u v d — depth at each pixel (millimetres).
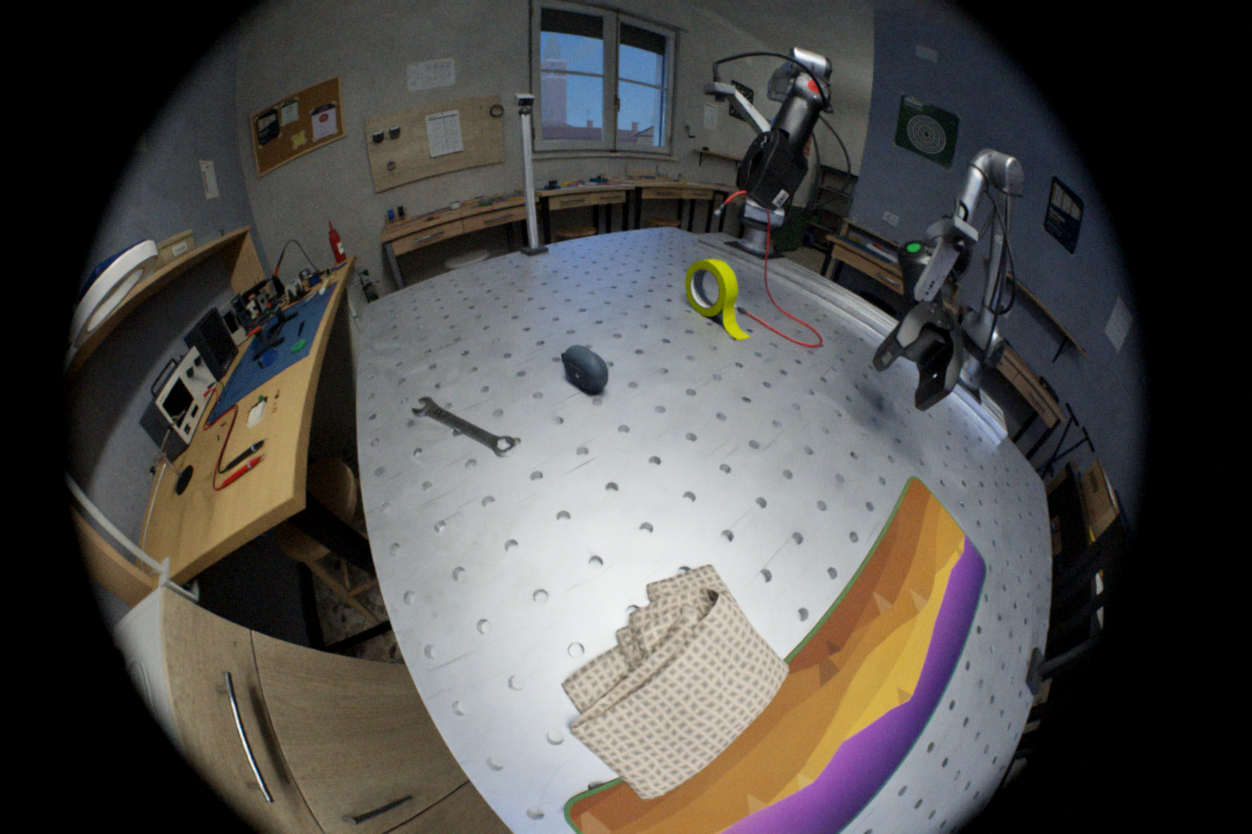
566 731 139
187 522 144
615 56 1298
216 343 359
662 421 339
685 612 169
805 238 3980
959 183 669
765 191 358
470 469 291
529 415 343
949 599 156
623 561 234
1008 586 125
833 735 108
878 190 1222
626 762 111
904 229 1214
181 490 166
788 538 241
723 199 2253
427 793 211
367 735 235
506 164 1592
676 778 99
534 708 150
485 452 306
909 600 172
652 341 448
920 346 248
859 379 408
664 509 266
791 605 198
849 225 1516
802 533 243
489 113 1255
